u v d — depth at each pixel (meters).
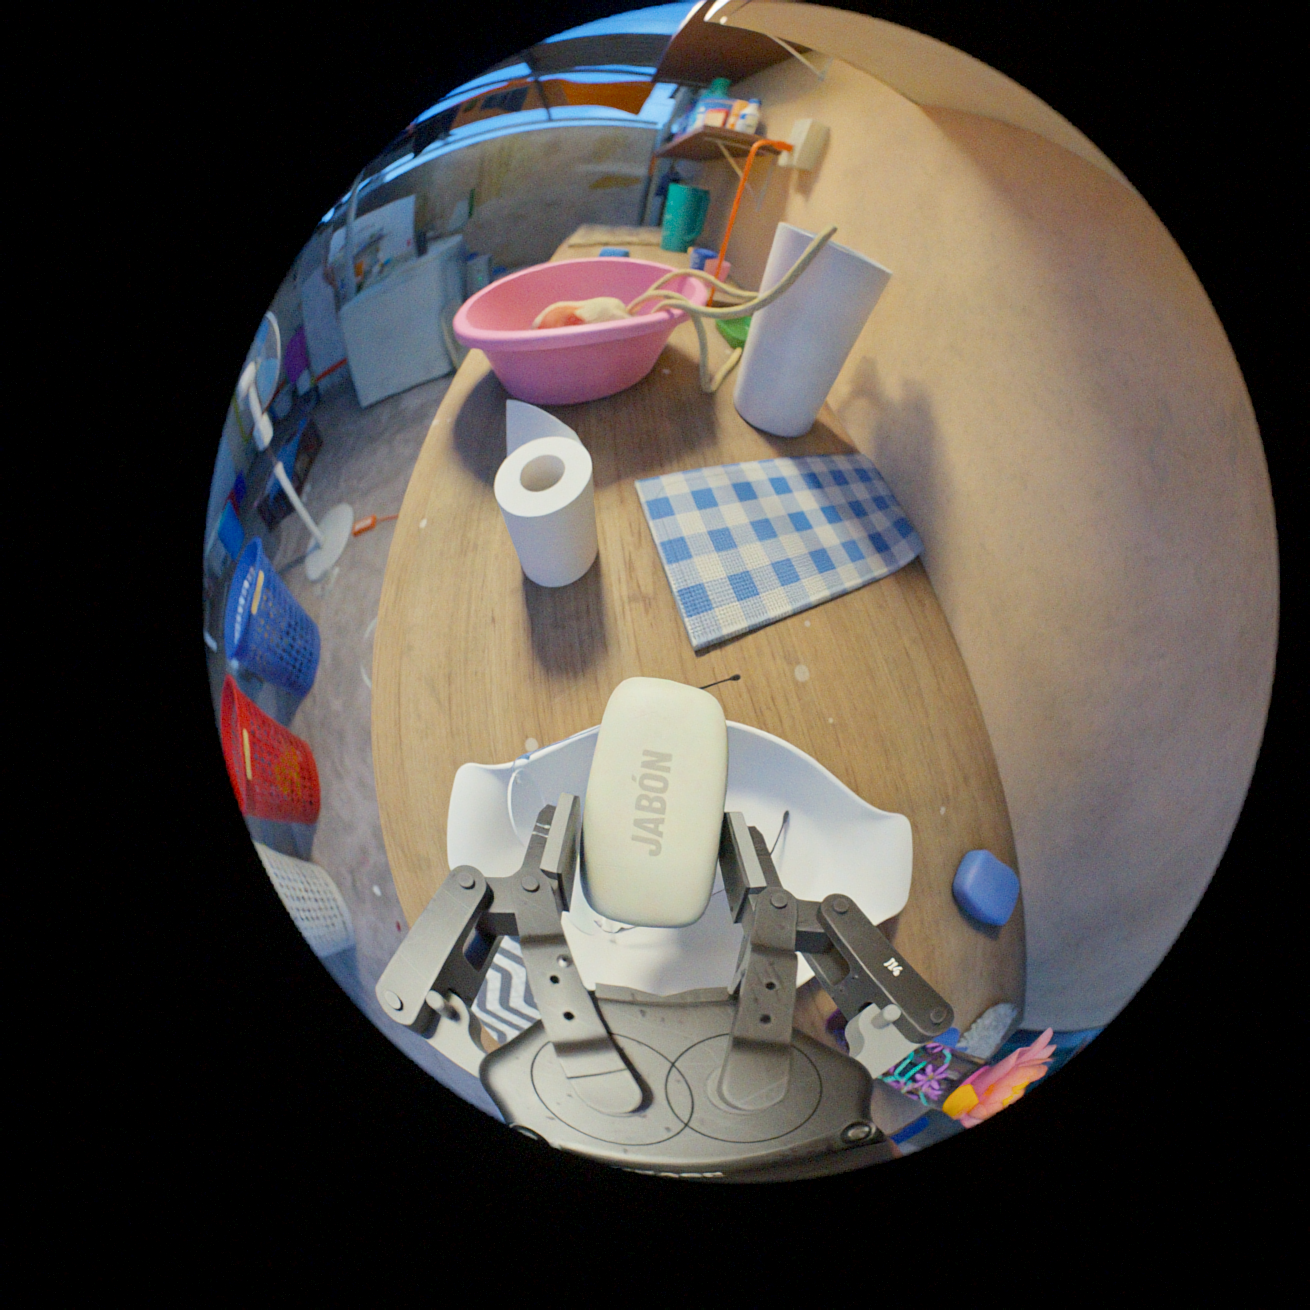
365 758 0.522
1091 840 0.143
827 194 0.326
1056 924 0.140
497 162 1.040
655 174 1.556
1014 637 0.261
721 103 0.272
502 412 0.304
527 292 0.318
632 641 0.239
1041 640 0.232
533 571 0.221
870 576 0.324
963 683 0.304
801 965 0.131
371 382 0.937
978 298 0.211
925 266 0.250
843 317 0.260
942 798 0.241
